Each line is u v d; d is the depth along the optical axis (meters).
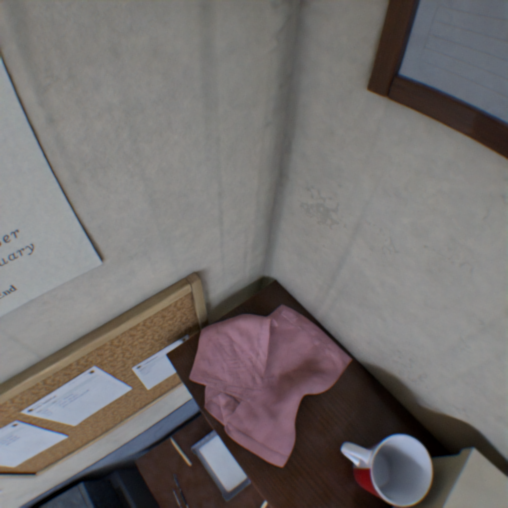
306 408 0.425
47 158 0.207
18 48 0.146
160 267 0.390
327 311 0.491
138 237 0.328
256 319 0.487
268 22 0.247
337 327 0.487
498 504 0.229
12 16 0.131
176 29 0.204
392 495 0.289
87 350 0.370
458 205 0.226
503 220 0.195
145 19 0.184
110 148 0.238
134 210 0.300
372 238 0.332
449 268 0.260
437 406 0.352
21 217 0.220
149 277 0.389
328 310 0.487
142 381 0.570
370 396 0.433
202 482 0.982
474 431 0.304
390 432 0.392
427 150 0.228
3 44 0.138
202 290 0.468
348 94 0.266
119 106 0.219
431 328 0.311
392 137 0.251
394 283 0.334
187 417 1.152
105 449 0.776
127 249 0.329
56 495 0.824
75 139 0.213
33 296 0.276
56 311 0.315
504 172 0.179
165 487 0.963
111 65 0.193
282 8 0.244
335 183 0.341
